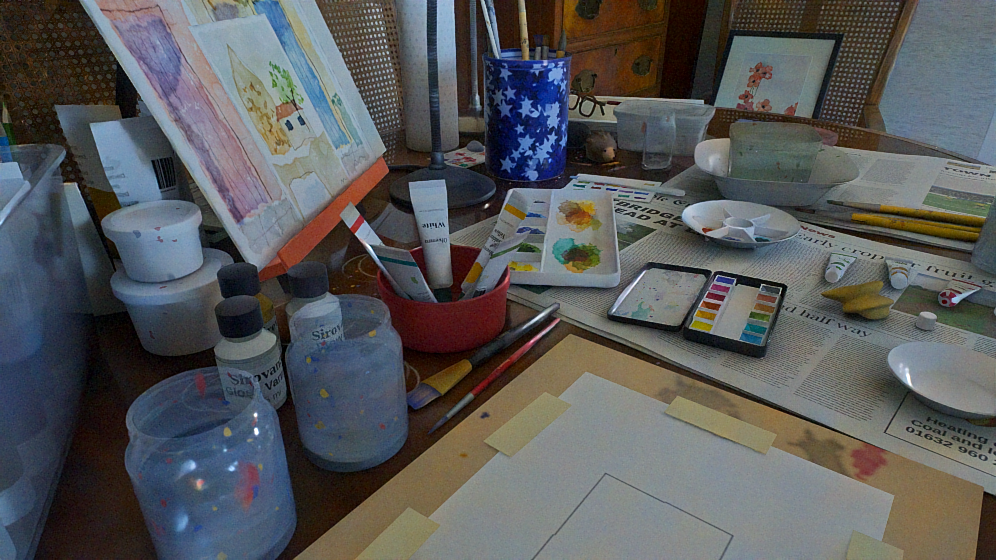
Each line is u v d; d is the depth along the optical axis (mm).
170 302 512
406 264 485
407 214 834
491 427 446
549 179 958
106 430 462
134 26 516
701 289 612
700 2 1988
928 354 513
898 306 607
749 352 530
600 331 572
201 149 545
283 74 706
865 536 361
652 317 582
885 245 730
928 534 366
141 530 382
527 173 943
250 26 673
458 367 510
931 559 351
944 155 1041
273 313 517
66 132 612
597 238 744
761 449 422
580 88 1625
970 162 1007
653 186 893
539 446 427
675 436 435
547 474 404
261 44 682
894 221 763
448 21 1015
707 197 877
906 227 757
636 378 496
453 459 418
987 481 411
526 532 365
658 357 535
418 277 497
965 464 424
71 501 404
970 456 431
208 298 534
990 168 970
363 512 380
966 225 779
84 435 457
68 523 388
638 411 459
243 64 640
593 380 492
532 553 352
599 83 1711
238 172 582
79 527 385
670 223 794
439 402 485
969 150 1793
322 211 655
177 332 531
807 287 641
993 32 1677
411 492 393
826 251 718
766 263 688
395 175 980
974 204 838
